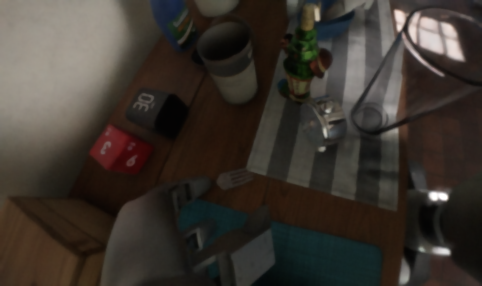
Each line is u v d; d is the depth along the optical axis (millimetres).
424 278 288
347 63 280
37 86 224
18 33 187
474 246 162
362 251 181
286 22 345
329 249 189
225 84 232
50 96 244
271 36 336
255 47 332
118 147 226
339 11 174
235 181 236
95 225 196
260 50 326
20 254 139
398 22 1392
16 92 201
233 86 235
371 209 197
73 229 168
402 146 216
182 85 327
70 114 279
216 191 240
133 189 263
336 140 192
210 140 272
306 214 209
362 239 187
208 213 229
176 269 61
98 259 148
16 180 218
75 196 278
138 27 364
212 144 268
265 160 243
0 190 199
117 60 340
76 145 300
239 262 86
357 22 312
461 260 177
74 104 282
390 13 308
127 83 376
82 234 166
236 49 252
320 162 229
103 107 336
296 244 197
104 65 317
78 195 277
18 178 220
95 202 266
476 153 896
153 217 84
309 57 173
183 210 236
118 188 269
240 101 275
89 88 301
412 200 303
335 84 269
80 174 294
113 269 58
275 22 351
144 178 267
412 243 280
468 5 1342
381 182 205
